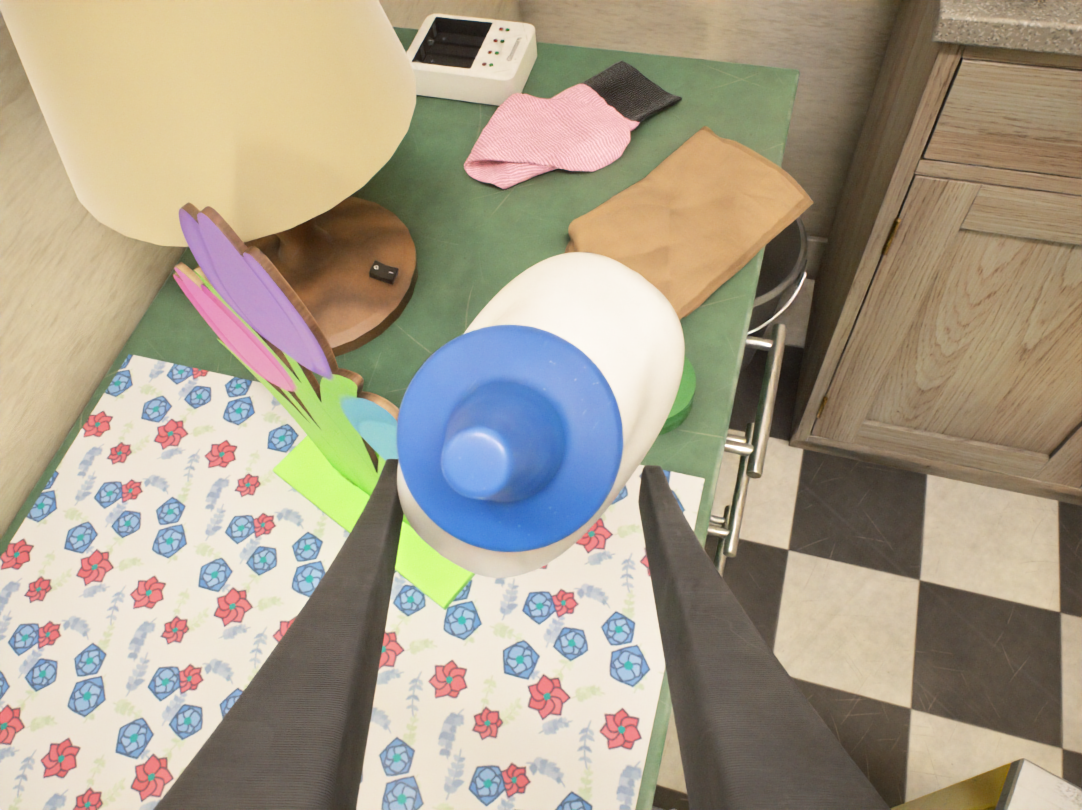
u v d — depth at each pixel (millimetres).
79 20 362
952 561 1333
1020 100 777
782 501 1412
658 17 1274
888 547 1355
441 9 1043
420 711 460
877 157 1049
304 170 431
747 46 1273
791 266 1364
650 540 162
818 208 1500
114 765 460
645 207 616
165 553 523
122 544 529
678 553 148
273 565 512
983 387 1147
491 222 644
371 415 369
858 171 1244
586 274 146
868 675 1257
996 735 1200
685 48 1306
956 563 1331
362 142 447
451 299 609
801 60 1267
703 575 143
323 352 345
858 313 1092
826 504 1402
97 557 526
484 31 732
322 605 133
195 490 544
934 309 1048
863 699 1241
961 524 1363
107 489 551
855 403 1249
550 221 639
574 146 657
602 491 105
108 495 549
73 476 559
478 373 104
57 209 538
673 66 717
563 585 489
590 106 688
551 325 131
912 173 878
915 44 920
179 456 559
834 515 1391
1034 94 768
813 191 1471
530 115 685
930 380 1167
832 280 1293
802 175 1448
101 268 584
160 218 435
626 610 478
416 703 462
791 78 696
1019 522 1356
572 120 677
